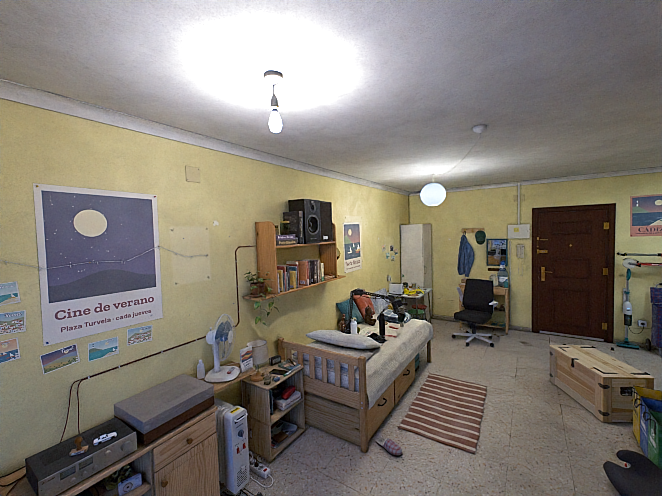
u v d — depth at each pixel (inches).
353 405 99.97
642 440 96.82
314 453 98.84
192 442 70.86
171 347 83.26
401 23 42.90
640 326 175.24
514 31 45.65
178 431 68.19
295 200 118.75
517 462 93.02
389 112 75.08
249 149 103.26
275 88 60.81
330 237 133.64
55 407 63.40
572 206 187.90
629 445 99.34
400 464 93.23
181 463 68.71
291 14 40.46
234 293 100.75
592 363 120.35
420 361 162.99
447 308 233.47
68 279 64.83
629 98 72.30
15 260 58.41
